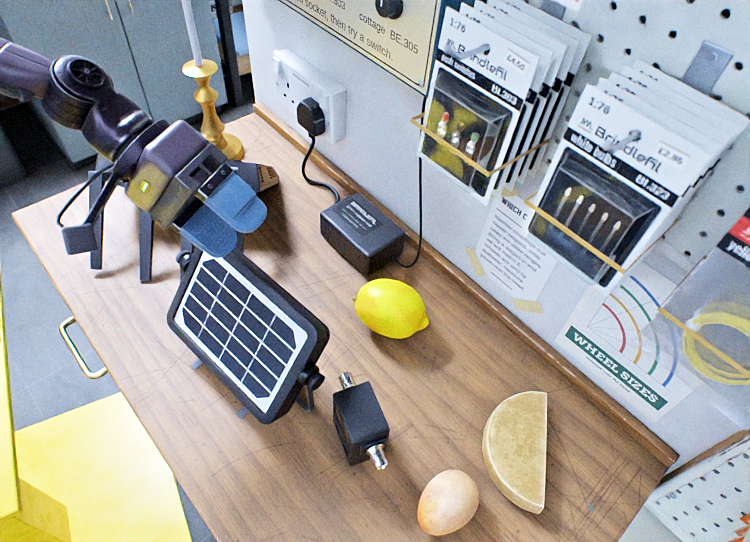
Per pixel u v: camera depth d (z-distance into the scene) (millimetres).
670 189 324
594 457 595
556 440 604
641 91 344
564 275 588
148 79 1876
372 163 770
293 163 871
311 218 794
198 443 565
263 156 875
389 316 619
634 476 584
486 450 566
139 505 1245
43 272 1663
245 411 592
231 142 868
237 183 464
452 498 502
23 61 404
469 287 715
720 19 327
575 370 645
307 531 520
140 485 1274
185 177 433
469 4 435
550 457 590
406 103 643
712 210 395
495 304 700
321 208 810
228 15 1998
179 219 505
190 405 592
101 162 693
